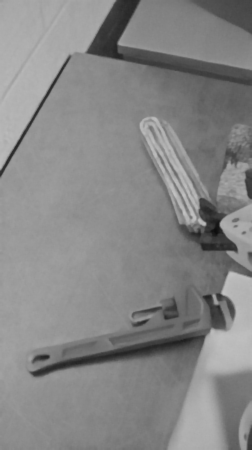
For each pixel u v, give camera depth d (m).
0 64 0.807
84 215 0.822
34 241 0.800
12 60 0.838
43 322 0.729
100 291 0.751
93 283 0.759
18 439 0.646
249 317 0.717
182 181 0.812
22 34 0.848
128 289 0.751
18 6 0.813
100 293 0.750
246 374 0.675
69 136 0.912
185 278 0.757
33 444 0.643
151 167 0.868
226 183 0.841
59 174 0.868
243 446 0.449
